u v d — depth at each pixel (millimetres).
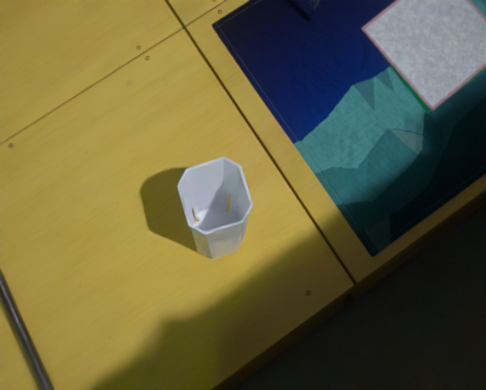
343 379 1723
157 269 1650
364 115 1741
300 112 1743
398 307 1764
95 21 1802
